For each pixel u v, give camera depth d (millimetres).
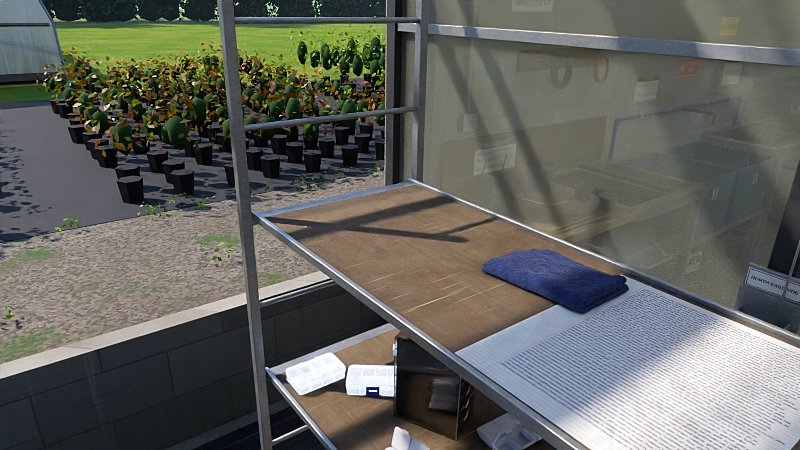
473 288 1104
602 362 883
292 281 2487
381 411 1492
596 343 932
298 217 1442
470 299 1062
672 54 1377
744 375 859
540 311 1026
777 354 914
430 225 1410
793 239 1241
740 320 1012
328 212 1480
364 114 1553
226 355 2313
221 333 2265
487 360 881
